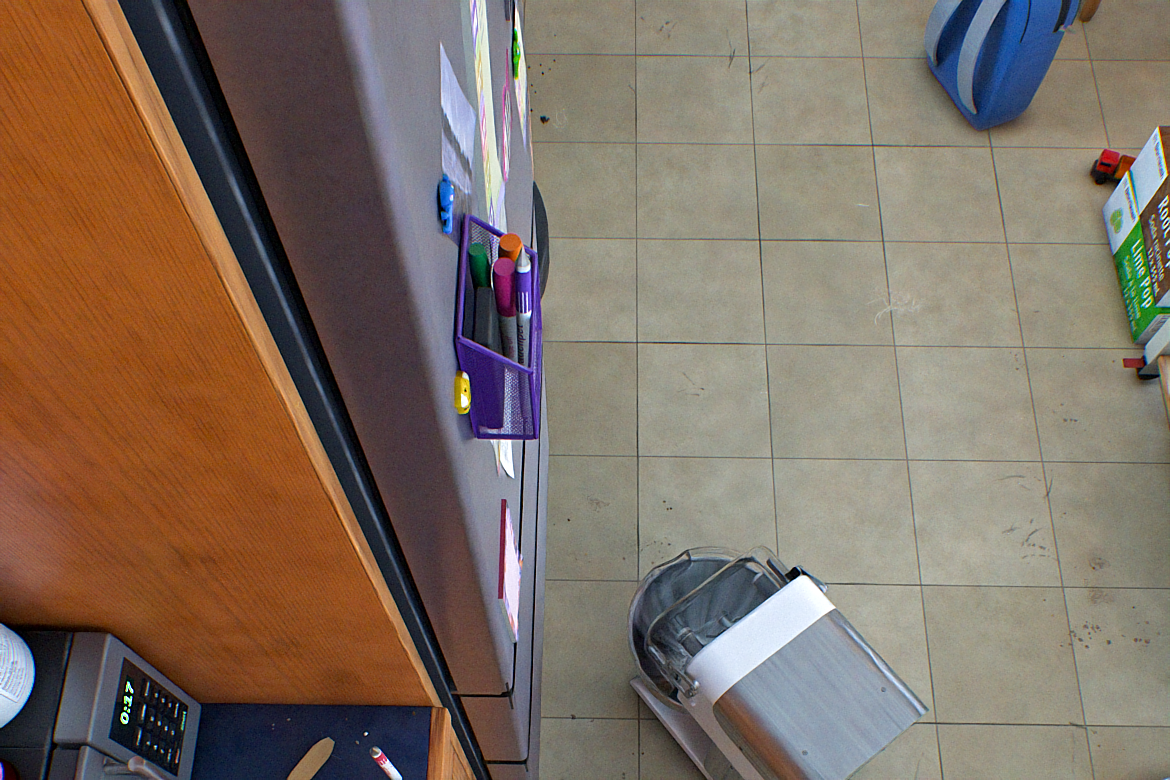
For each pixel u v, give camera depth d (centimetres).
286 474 65.1
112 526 72.7
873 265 248.8
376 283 53.7
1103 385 236.7
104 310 49.9
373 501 78.7
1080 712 209.1
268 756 112.8
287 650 97.6
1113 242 249.6
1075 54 273.2
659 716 201.4
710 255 249.9
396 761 112.6
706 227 252.9
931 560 221.1
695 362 239.0
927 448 230.9
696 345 240.7
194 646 96.9
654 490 227.2
